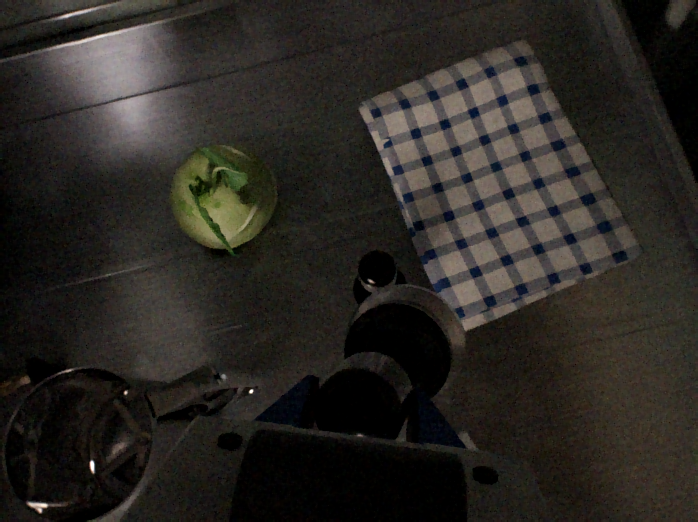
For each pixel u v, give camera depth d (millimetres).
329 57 683
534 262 597
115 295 636
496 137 635
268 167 620
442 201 621
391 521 127
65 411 533
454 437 208
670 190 611
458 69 647
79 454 565
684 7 706
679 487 544
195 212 586
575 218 605
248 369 540
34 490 477
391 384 222
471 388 581
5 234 664
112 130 684
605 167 623
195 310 624
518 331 590
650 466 551
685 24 846
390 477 132
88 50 611
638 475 550
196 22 606
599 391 570
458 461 138
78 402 544
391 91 650
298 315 613
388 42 681
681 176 584
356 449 139
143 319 627
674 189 600
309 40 669
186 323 622
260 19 621
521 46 651
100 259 648
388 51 678
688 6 704
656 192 611
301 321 611
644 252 594
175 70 667
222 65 676
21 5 561
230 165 509
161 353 616
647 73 611
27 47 601
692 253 594
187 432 171
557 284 592
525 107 636
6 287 649
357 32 674
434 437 206
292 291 620
